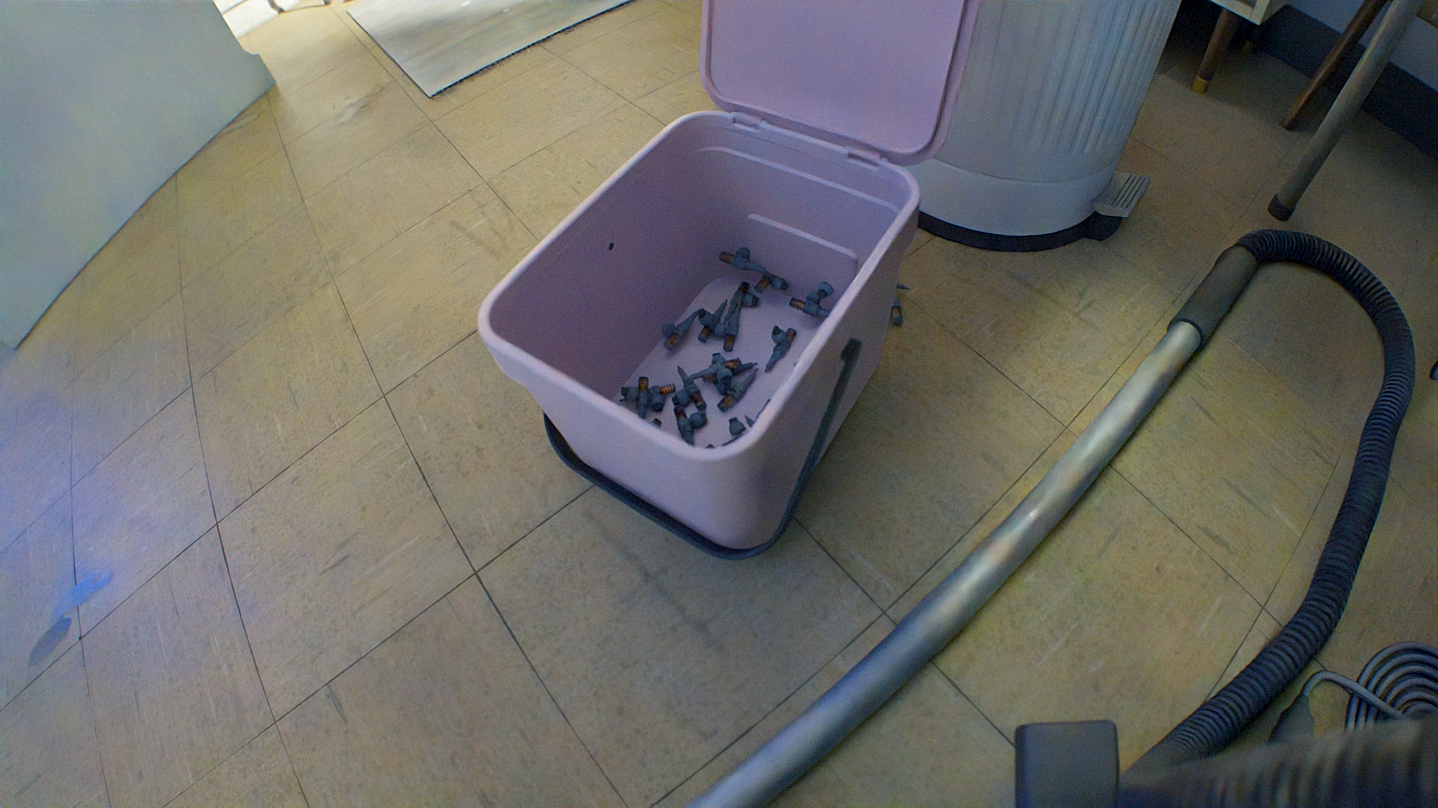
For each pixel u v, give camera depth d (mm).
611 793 384
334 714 417
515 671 433
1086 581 432
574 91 842
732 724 405
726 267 596
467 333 611
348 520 509
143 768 386
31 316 732
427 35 1029
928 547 461
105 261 802
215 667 438
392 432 555
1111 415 466
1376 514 391
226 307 683
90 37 676
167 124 868
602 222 429
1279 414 486
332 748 403
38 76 623
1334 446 461
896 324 572
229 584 480
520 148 777
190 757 394
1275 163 677
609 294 475
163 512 526
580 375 487
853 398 507
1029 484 479
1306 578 405
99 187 787
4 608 470
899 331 568
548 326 429
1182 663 389
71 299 762
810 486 496
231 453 559
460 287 647
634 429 315
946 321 570
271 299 678
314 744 404
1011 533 425
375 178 786
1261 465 462
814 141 426
